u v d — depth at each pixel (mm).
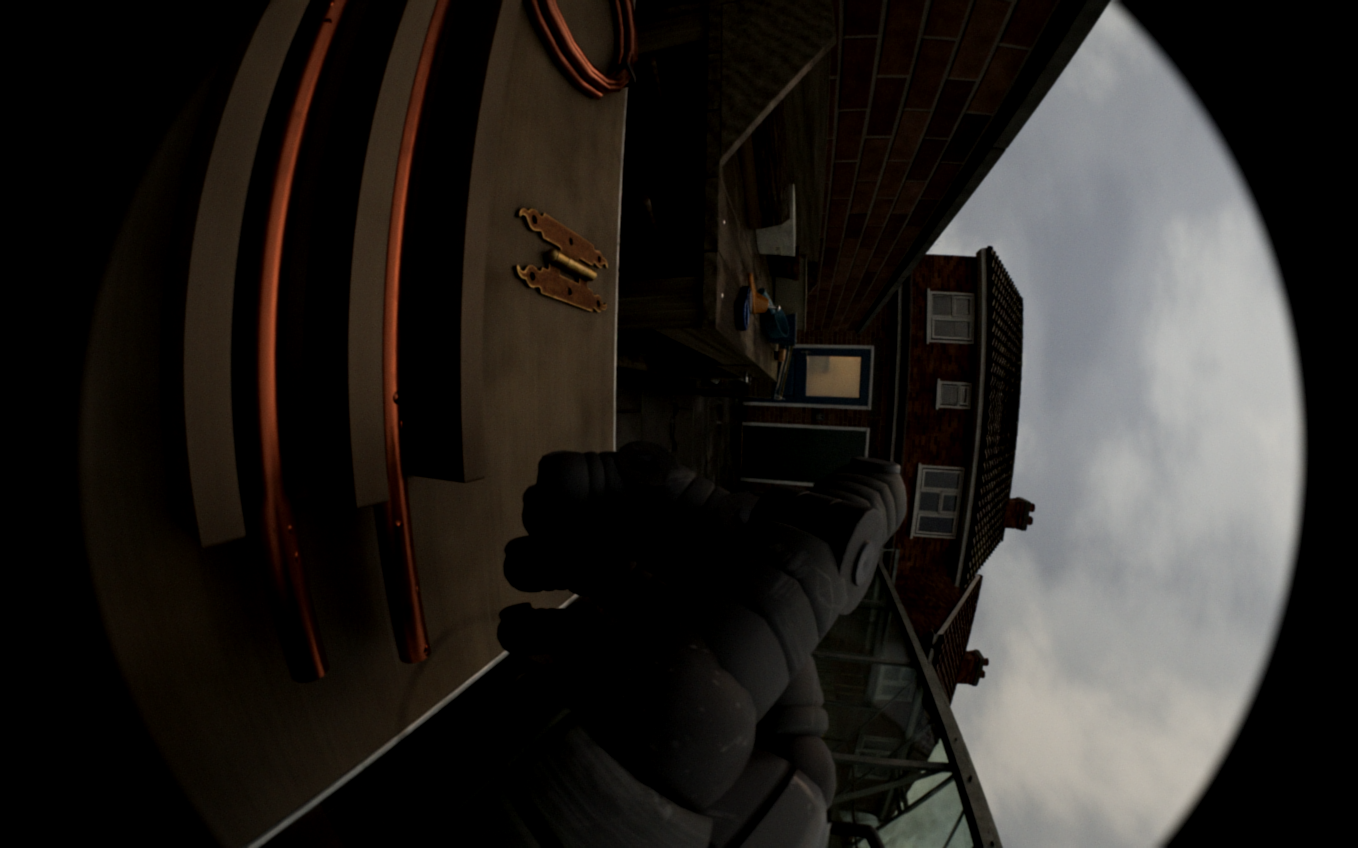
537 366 172
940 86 620
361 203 64
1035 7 351
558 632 97
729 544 55
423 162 95
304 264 70
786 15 430
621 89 198
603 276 223
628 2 185
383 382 87
